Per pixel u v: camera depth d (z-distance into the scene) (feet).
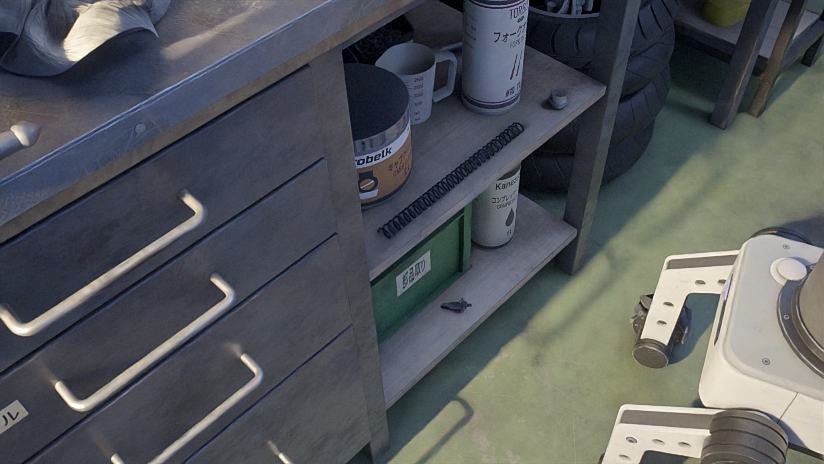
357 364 3.102
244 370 2.517
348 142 2.371
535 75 3.709
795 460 3.913
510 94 3.461
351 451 3.530
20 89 1.672
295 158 2.139
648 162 5.413
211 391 2.441
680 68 6.119
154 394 2.235
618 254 4.862
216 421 2.556
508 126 3.466
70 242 1.721
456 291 4.165
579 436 4.044
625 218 5.065
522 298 4.659
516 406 4.175
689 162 5.397
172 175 1.838
